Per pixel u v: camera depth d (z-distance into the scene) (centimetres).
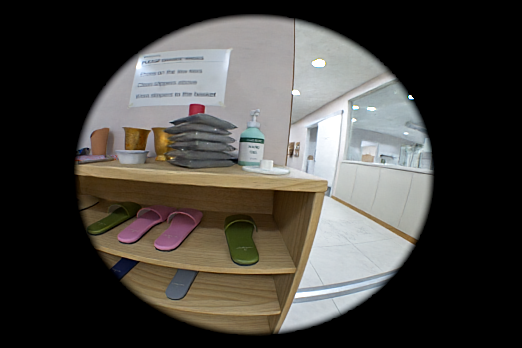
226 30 45.7
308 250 27.4
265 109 53.0
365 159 995.5
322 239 151.6
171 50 45.9
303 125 531.2
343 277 92.8
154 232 37.0
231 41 47.0
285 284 33.2
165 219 43.4
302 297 77.1
